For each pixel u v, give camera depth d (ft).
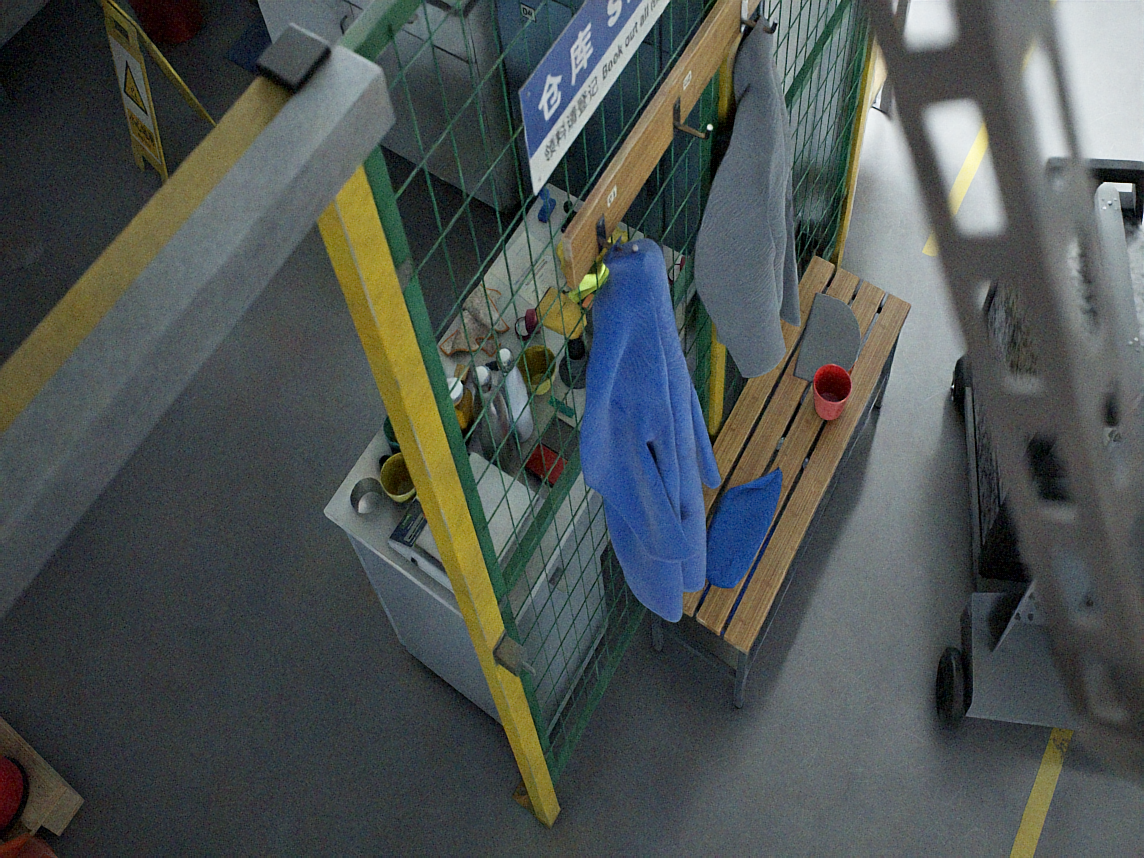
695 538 7.302
